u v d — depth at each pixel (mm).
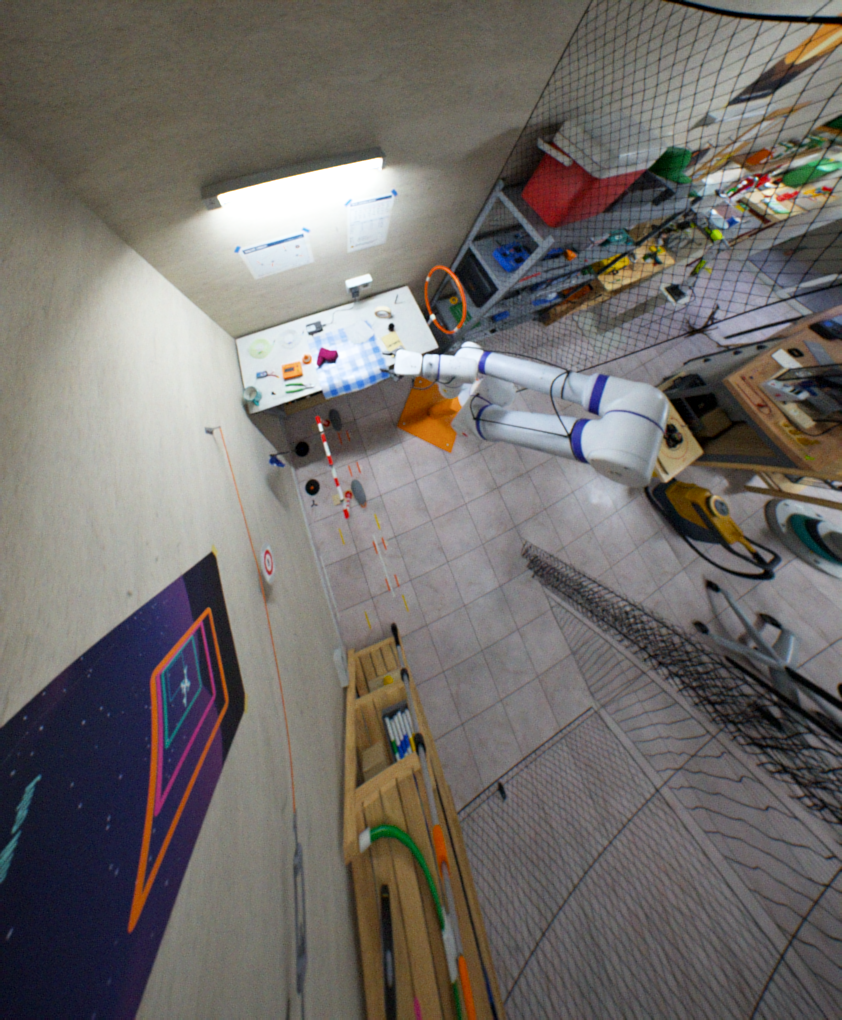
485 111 798
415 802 773
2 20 341
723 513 1474
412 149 849
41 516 336
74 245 558
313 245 1106
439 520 1823
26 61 378
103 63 418
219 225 852
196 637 519
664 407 565
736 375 1416
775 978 1136
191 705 437
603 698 1364
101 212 659
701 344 2442
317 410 2147
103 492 453
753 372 1426
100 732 310
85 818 287
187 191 711
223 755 459
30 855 256
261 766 538
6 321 370
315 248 1127
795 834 1246
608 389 656
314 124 677
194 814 387
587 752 1182
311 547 1666
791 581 1613
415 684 1410
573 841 1178
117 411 557
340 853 729
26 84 399
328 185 869
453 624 1550
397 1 489
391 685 1151
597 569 1660
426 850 741
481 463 1987
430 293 2018
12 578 281
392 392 2218
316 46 522
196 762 409
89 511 412
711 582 1577
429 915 710
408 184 983
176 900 353
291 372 1429
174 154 614
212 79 511
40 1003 263
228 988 404
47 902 264
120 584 412
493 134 891
